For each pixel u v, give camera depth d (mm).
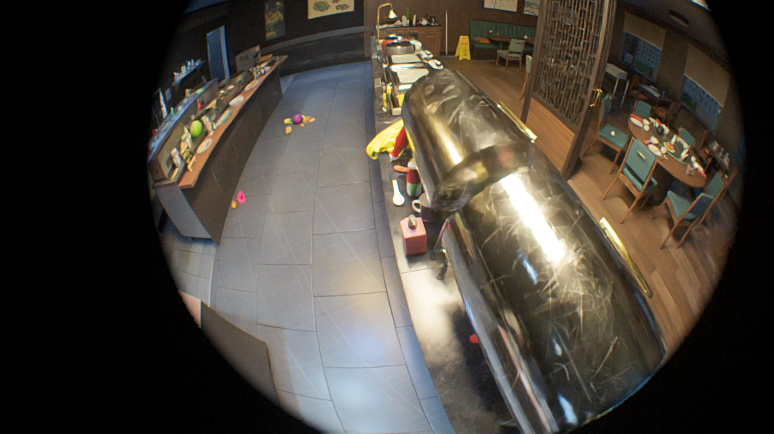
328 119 3444
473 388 480
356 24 5187
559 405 189
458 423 356
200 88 2800
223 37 3549
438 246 852
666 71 4208
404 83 1648
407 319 1419
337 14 4850
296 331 1139
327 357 1047
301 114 3559
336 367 1000
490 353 380
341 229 1980
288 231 1855
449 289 796
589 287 338
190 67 2166
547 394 224
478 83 4808
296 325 1180
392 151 1300
